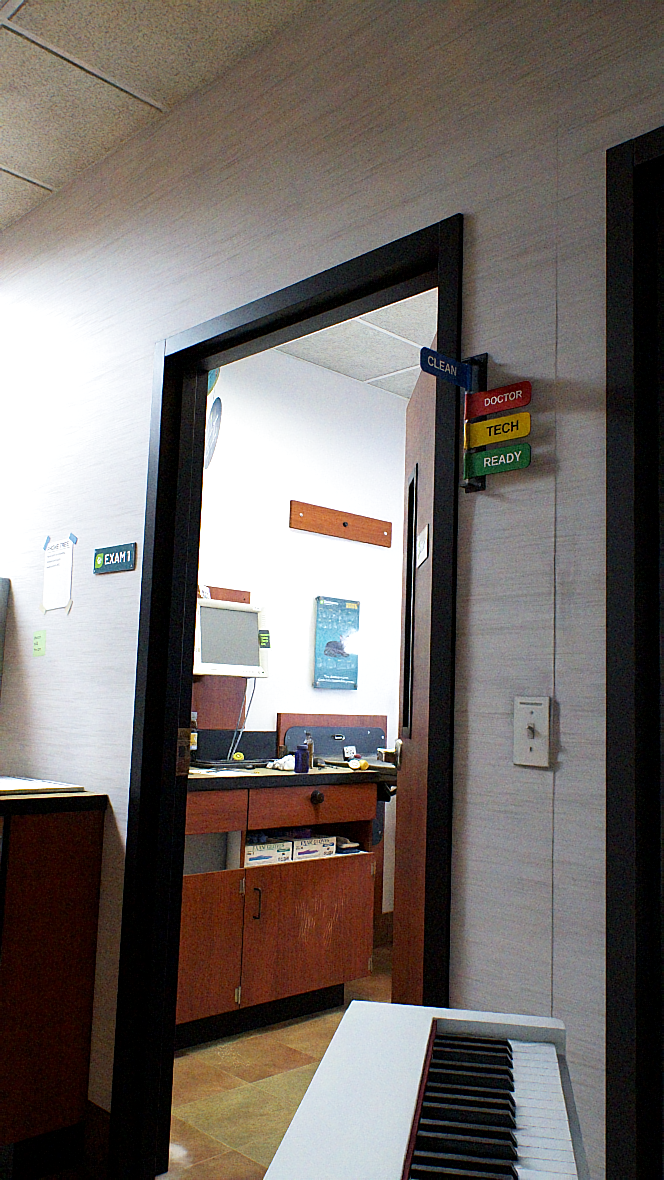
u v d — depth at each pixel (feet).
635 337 4.998
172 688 7.972
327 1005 11.973
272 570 14.154
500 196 5.773
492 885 5.294
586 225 5.314
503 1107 3.245
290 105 7.353
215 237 7.889
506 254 5.693
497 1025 4.026
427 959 5.512
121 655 8.236
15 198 10.184
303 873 11.480
